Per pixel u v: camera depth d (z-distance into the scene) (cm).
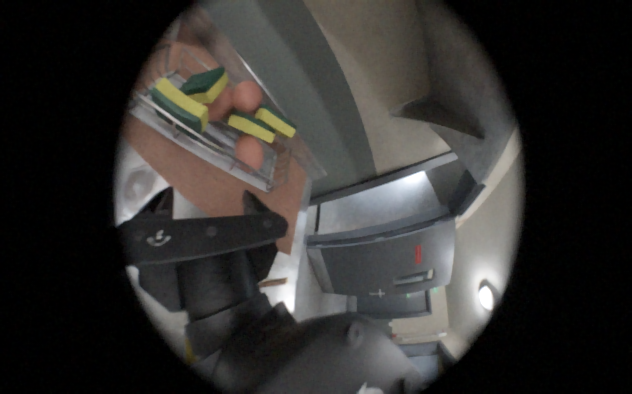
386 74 21.5
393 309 163.3
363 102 28.8
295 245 34.3
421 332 93.9
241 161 16.2
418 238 89.3
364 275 123.0
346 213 170.7
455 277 88.5
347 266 132.7
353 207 169.3
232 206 20.3
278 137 38.8
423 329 96.2
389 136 35.0
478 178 11.6
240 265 5.7
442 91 15.4
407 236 95.2
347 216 166.8
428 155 36.2
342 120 34.0
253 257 7.6
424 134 30.7
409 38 12.8
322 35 17.1
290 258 30.9
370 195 162.8
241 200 22.6
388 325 142.0
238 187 22.6
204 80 8.9
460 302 61.0
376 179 49.0
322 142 41.0
